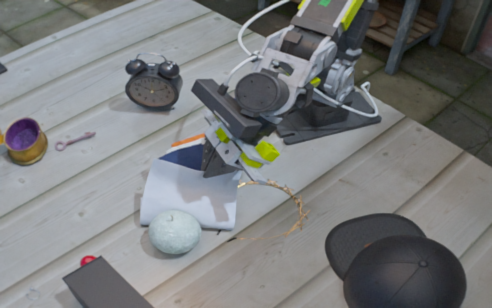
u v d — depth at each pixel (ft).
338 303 2.665
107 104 3.618
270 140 3.439
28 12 9.594
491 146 7.548
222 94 2.488
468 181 3.263
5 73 3.831
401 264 2.465
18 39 8.957
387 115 3.648
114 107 3.599
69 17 9.451
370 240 2.927
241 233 2.947
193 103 3.650
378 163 3.339
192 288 2.699
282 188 3.166
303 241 2.925
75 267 2.745
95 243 2.857
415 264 2.451
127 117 3.536
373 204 3.116
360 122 3.540
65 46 4.073
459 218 3.060
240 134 2.380
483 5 8.196
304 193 3.155
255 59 2.460
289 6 9.889
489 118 7.975
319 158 3.349
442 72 8.711
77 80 3.786
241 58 4.015
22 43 8.871
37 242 2.837
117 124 3.488
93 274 2.399
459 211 3.097
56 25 9.263
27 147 3.116
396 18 8.715
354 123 3.531
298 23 2.571
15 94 3.668
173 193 2.894
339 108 3.399
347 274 2.676
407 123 3.602
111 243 2.863
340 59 3.093
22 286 2.640
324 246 2.906
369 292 2.480
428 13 8.918
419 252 2.505
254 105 2.364
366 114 3.394
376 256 2.567
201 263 2.805
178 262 2.803
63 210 2.997
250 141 2.693
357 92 3.750
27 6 9.752
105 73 3.847
